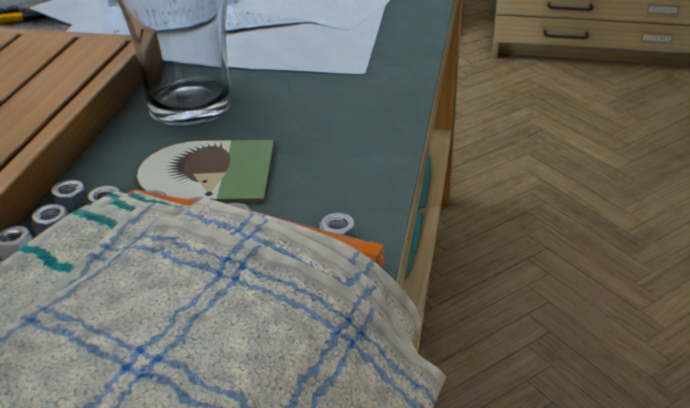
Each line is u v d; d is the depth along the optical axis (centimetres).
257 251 33.7
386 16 72.9
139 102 59.7
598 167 192.2
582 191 183.8
